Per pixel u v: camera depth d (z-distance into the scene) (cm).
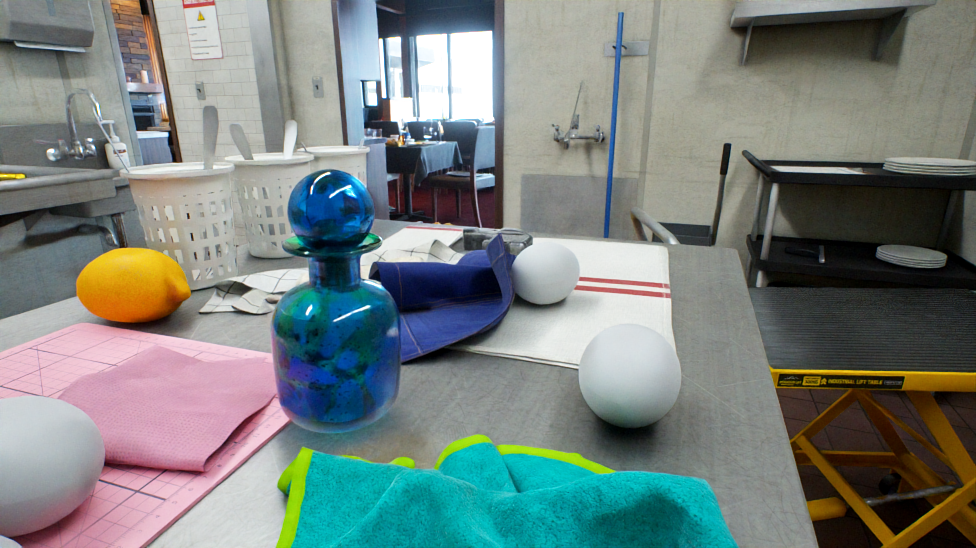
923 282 179.3
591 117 252.4
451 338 43.1
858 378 92.6
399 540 21.5
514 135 269.6
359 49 319.8
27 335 47.2
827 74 212.3
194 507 26.6
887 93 206.6
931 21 195.6
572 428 32.8
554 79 253.9
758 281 201.2
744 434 32.0
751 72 222.1
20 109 190.8
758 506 26.3
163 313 48.8
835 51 209.1
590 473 27.2
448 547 21.0
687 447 30.9
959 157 203.7
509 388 37.5
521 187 275.6
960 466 102.3
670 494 19.3
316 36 297.3
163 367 37.6
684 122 237.5
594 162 258.0
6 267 191.9
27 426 23.1
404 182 513.6
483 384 38.1
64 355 42.7
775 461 29.6
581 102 252.2
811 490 151.8
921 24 196.9
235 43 320.2
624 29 235.9
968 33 192.6
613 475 21.0
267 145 320.7
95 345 44.5
